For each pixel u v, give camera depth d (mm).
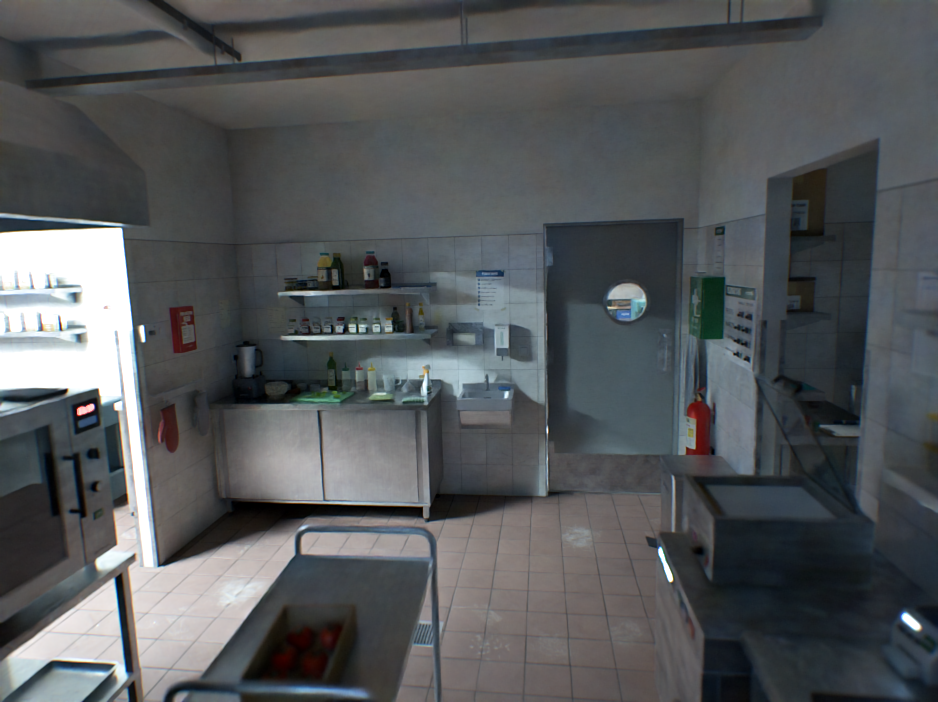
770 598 1720
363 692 1253
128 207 2112
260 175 4615
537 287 4447
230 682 1288
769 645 1468
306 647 1540
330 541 4021
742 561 1749
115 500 4859
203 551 3933
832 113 2271
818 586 1729
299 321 4743
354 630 1592
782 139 2743
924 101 1726
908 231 1807
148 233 3678
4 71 2700
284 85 3526
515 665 2734
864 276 4128
